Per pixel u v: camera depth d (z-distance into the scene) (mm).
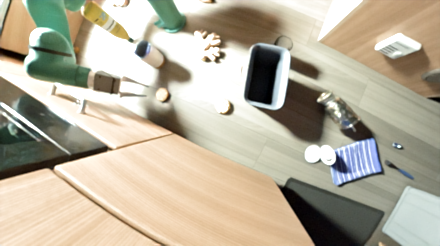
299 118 494
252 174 394
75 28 565
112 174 153
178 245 108
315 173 494
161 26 507
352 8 300
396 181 456
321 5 462
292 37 482
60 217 83
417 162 443
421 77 362
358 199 477
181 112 540
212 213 170
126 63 560
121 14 555
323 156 470
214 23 511
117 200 123
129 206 124
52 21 297
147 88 552
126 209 119
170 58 536
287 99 496
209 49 518
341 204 481
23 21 403
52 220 79
